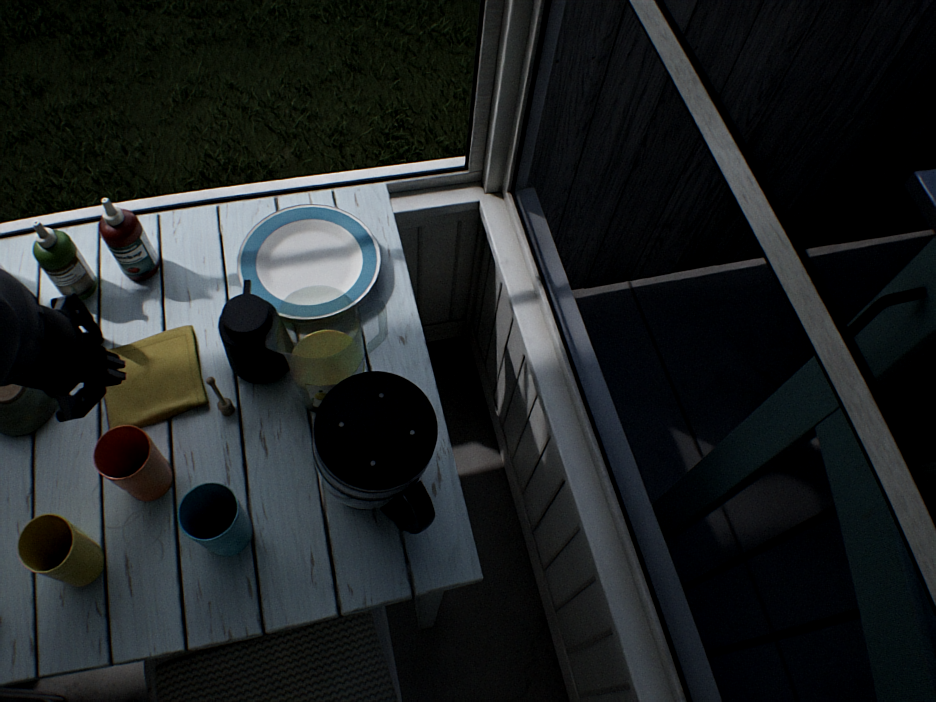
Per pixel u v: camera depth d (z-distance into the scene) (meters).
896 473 0.518
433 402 1.081
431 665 1.581
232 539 0.887
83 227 1.179
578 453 1.190
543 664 1.602
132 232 1.047
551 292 1.305
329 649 1.097
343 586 0.943
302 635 1.110
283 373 1.066
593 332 2.033
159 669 1.088
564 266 1.914
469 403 1.893
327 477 0.824
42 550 0.875
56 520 0.859
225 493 0.908
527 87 1.182
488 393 1.845
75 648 0.873
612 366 1.985
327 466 0.795
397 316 1.148
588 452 1.192
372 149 2.276
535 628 1.637
